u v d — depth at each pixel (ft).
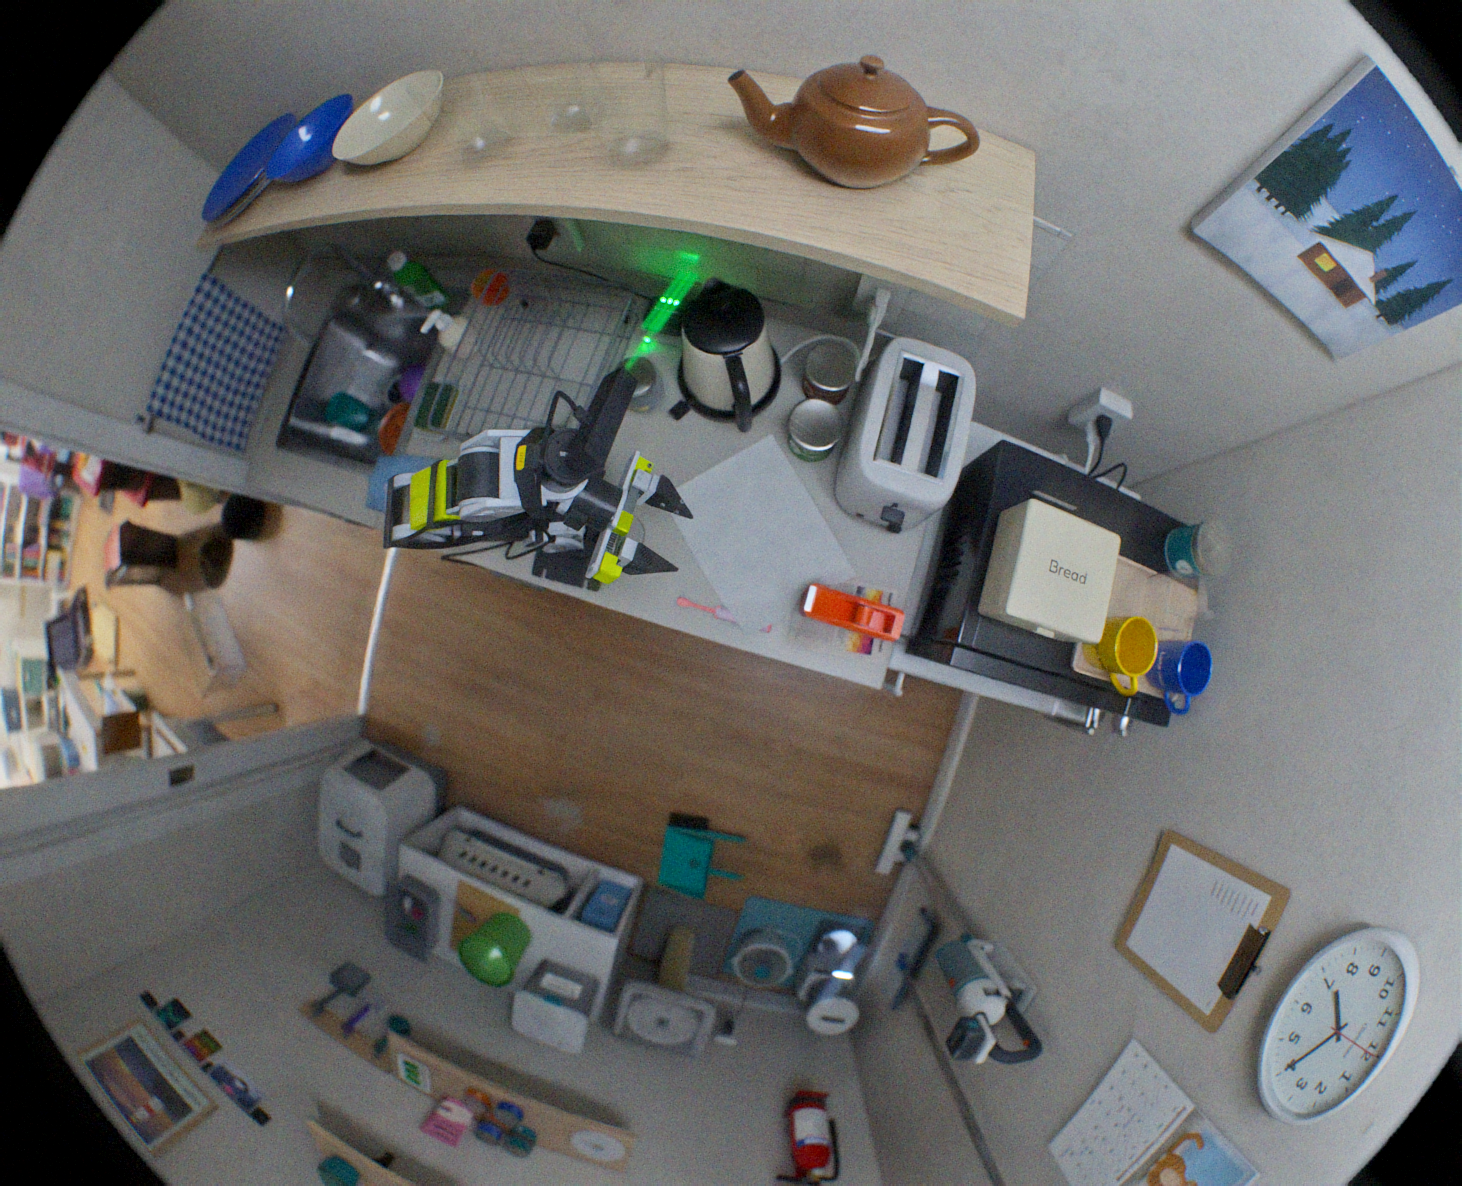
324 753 5.059
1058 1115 1.823
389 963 3.970
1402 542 1.088
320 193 1.329
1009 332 2.533
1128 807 2.738
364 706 6.003
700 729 6.008
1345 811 1.145
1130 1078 1.537
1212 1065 1.128
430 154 1.327
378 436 3.680
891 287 2.380
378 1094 2.289
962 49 1.005
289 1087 1.730
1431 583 0.889
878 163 1.116
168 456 2.215
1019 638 2.440
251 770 3.841
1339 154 0.436
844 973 5.491
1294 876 1.298
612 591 3.107
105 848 1.526
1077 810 3.269
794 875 5.943
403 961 4.118
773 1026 5.221
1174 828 2.259
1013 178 1.314
